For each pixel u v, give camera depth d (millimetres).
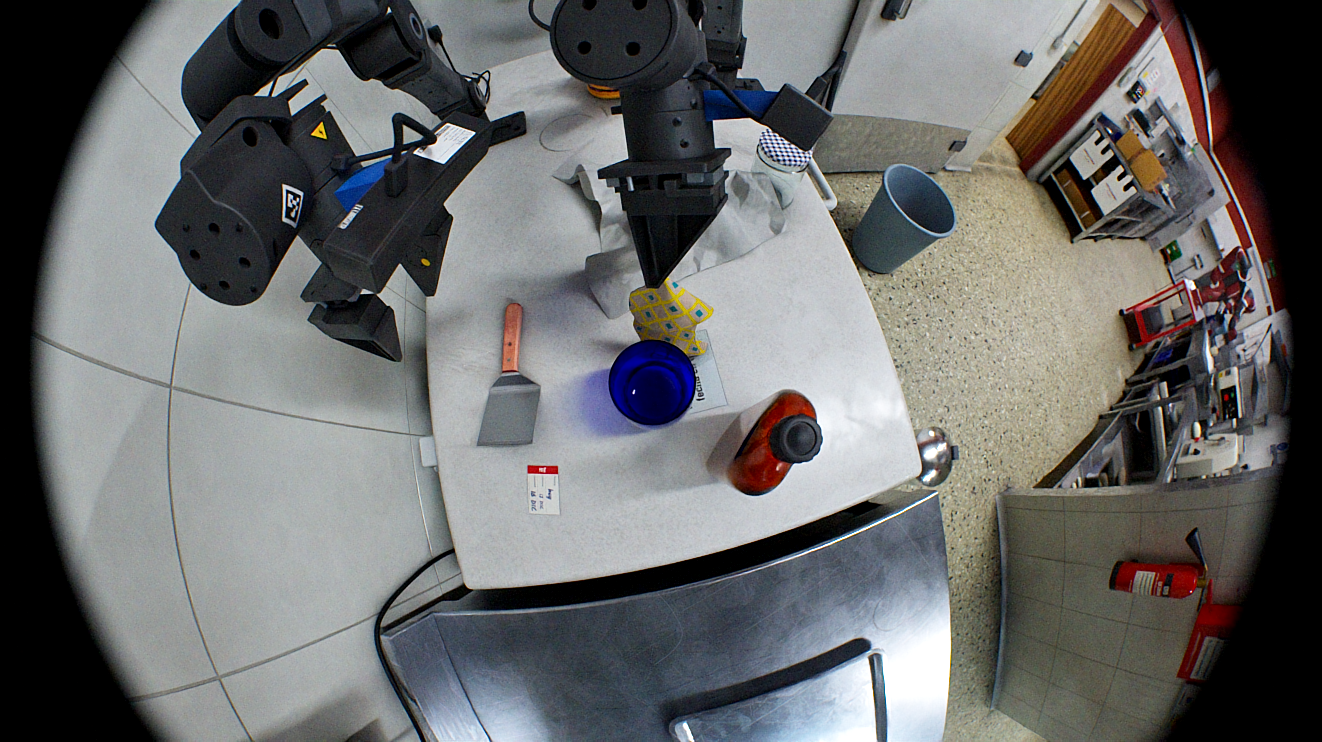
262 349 226
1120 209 924
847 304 457
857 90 1015
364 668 216
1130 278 1486
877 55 832
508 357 428
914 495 403
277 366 247
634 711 321
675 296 304
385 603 306
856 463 407
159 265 82
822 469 407
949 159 1542
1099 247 1545
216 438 148
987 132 1267
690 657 342
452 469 412
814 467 407
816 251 478
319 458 288
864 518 402
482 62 741
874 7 629
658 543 390
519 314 448
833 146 1348
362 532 321
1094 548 551
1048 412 1235
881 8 627
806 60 949
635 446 418
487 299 468
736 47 420
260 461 199
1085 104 778
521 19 646
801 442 208
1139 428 980
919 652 321
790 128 147
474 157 172
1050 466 1163
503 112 573
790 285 465
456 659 334
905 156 1430
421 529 443
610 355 445
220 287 75
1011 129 1839
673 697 327
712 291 463
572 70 123
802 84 1068
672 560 387
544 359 445
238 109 51
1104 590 436
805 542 397
